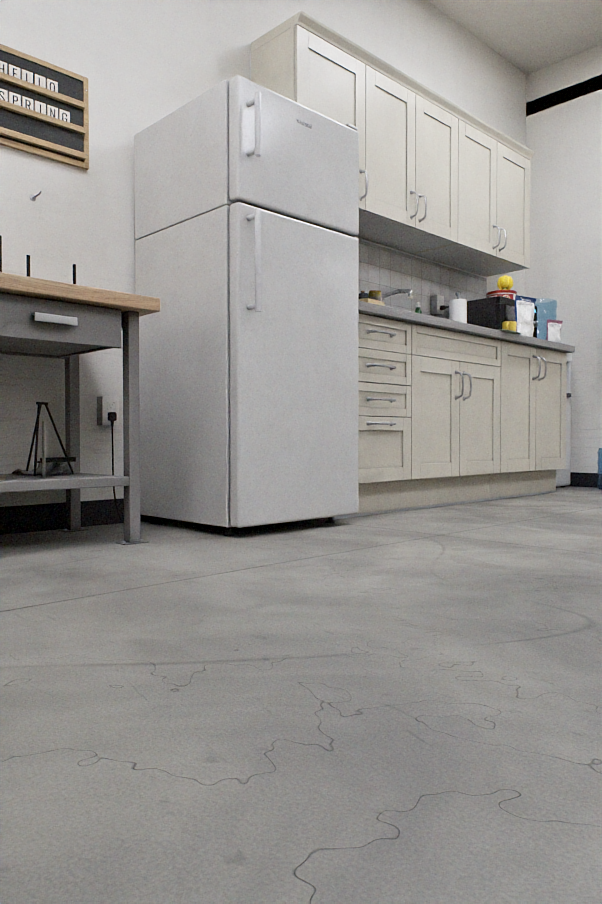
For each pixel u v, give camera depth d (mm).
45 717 843
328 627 1242
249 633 1204
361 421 2901
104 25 2681
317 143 2537
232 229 2303
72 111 2581
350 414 2689
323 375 2579
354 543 2228
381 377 2989
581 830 600
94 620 1291
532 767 714
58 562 1893
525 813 627
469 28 4442
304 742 773
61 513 2587
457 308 3957
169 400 2592
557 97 4848
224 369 2347
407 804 643
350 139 2663
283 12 3337
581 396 4761
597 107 4649
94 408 2678
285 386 2444
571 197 4788
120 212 2742
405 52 4012
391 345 3034
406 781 686
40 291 1948
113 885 527
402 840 585
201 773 702
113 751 752
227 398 2344
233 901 508
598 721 830
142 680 972
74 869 546
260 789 670
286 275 2438
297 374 2484
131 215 2777
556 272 4874
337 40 3121
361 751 751
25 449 2491
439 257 4159
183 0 2934
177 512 2566
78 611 1358
